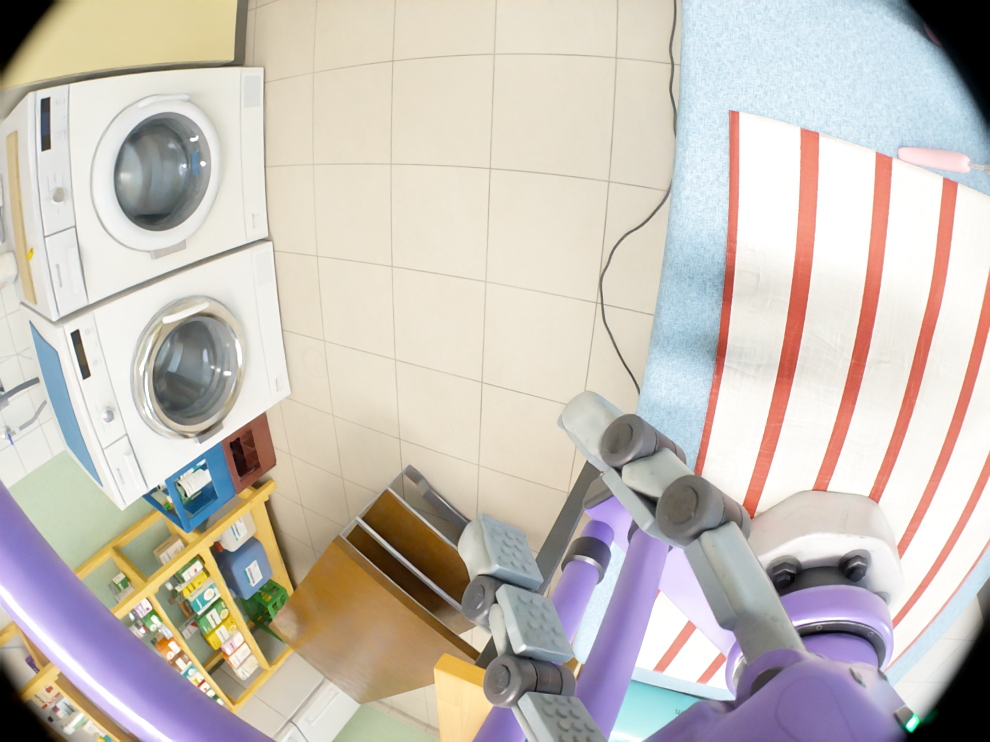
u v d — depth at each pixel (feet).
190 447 4.733
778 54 0.633
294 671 8.095
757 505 1.002
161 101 3.278
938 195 0.574
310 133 4.498
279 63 4.292
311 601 5.474
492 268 4.282
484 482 5.337
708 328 0.914
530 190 3.846
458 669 2.094
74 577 0.202
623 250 3.722
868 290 0.724
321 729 7.849
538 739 0.260
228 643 7.008
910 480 0.792
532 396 4.632
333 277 5.108
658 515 0.290
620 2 2.864
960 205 0.552
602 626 0.540
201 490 6.075
